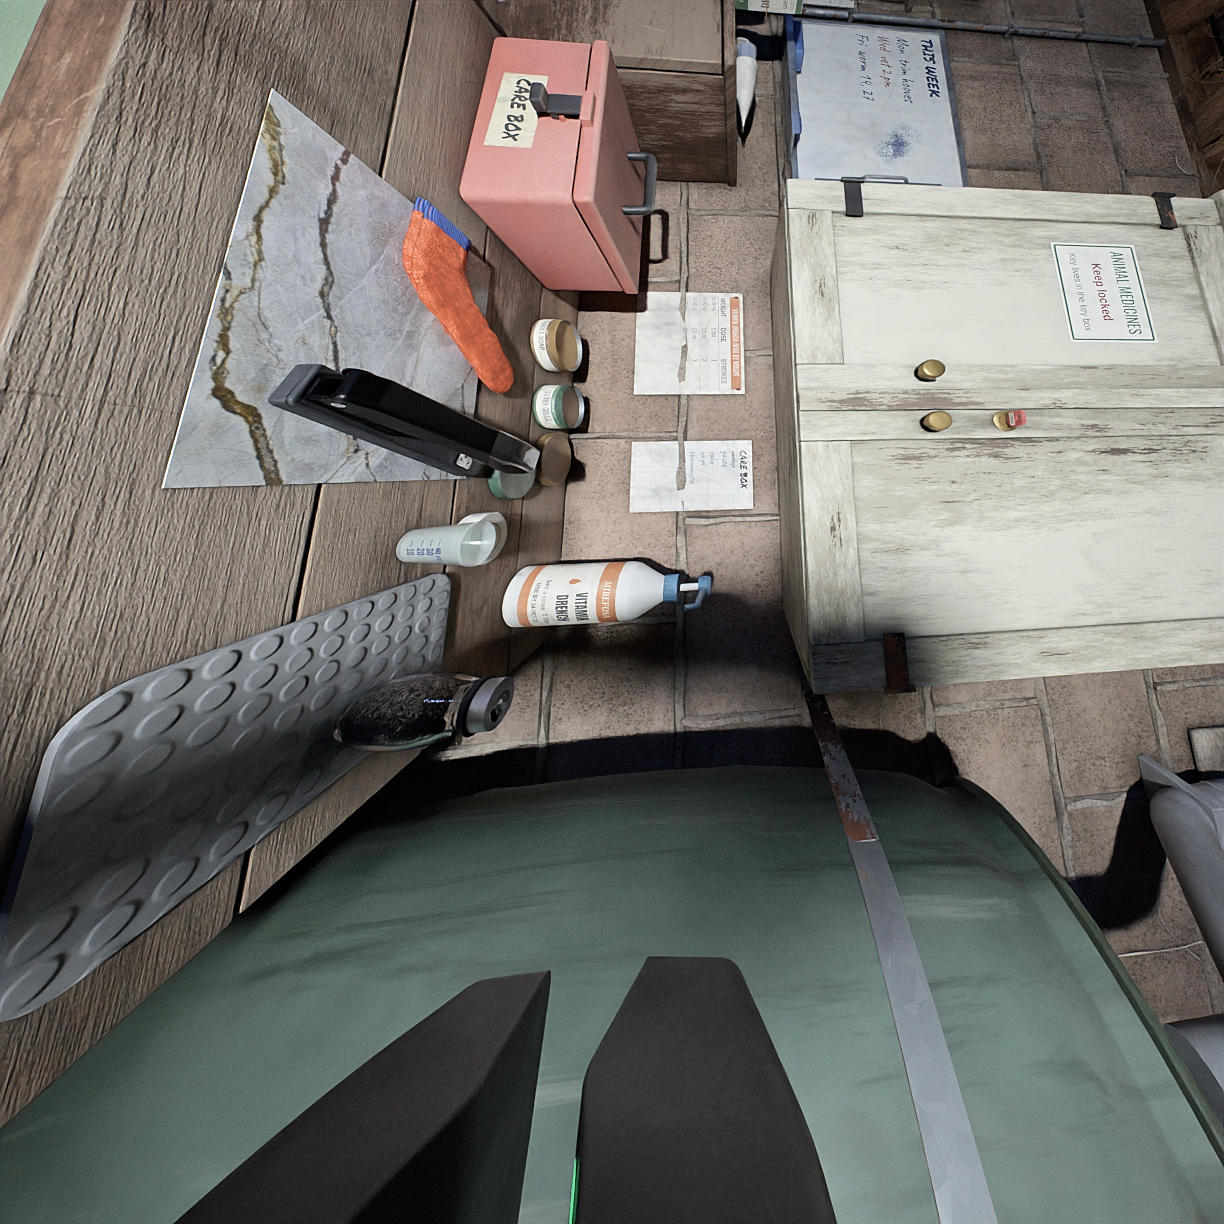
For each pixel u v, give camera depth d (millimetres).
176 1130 212
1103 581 480
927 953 283
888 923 296
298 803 260
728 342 772
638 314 767
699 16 613
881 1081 231
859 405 482
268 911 310
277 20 261
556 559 649
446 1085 51
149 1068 233
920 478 486
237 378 235
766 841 352
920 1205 199
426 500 379
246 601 239
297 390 254
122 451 192
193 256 218
